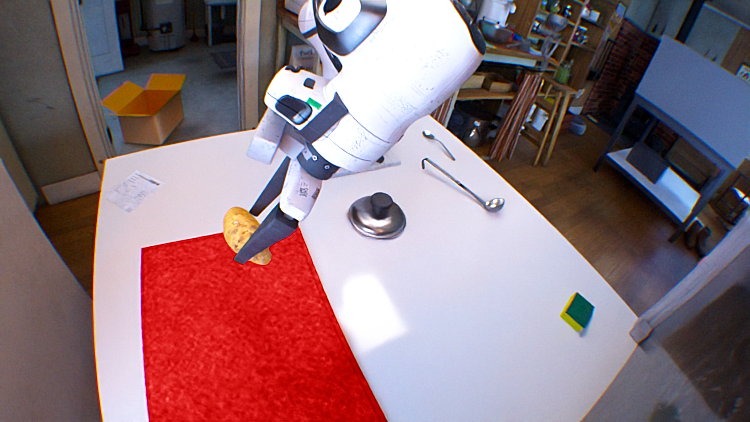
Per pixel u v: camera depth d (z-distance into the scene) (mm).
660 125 3913
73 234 1277
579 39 2840
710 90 1661
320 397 442
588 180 2662
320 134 282
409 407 456
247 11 1375
